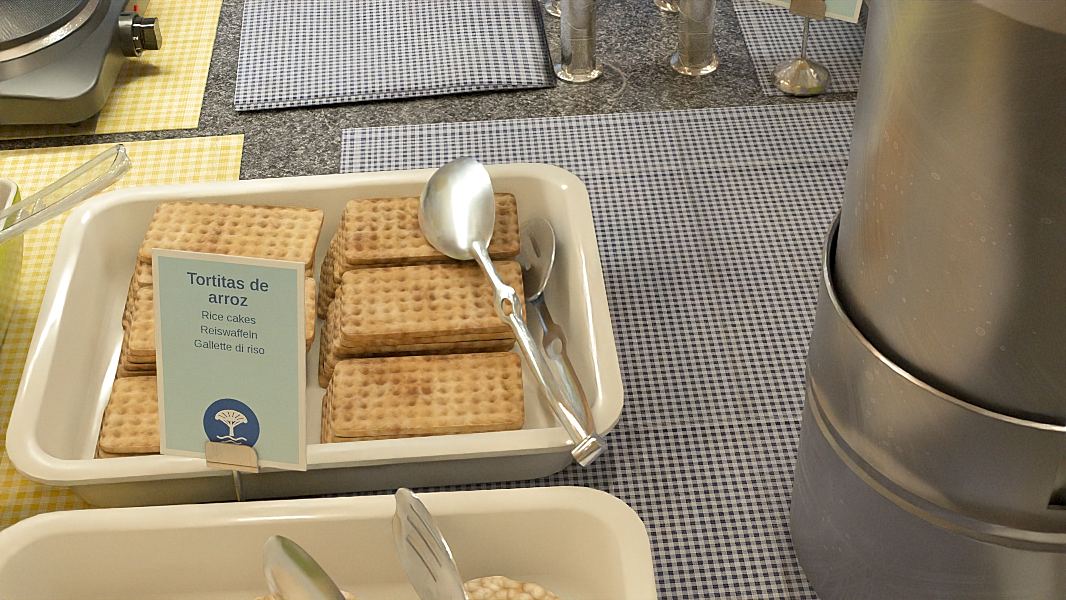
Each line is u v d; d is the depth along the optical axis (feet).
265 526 2.657
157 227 3.341
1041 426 2.150
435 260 3.240
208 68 4.218
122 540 2.659
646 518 2.889
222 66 4.233
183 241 3.307
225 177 3.803
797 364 3.215
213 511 2.674
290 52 4.234
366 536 2.677
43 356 3.005
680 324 3.325
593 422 2.778
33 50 3.912
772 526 2.866
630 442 3.048
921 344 2.212
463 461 2.870
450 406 2.975
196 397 2.649
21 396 2.915
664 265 3.487
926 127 2.019
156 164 3.857
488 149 3.871
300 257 3.264
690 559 2.808
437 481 2.920
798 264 3.478
